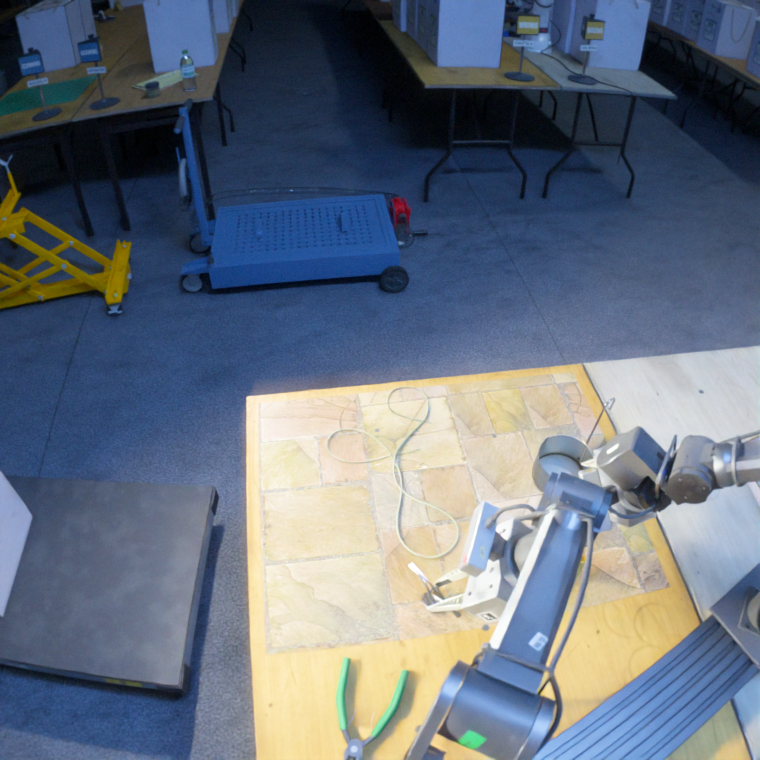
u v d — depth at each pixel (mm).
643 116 4404
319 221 2723
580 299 2613
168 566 1494
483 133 3934
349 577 896
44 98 2754
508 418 1122
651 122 4316
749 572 824
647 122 4307
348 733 720
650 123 4296
